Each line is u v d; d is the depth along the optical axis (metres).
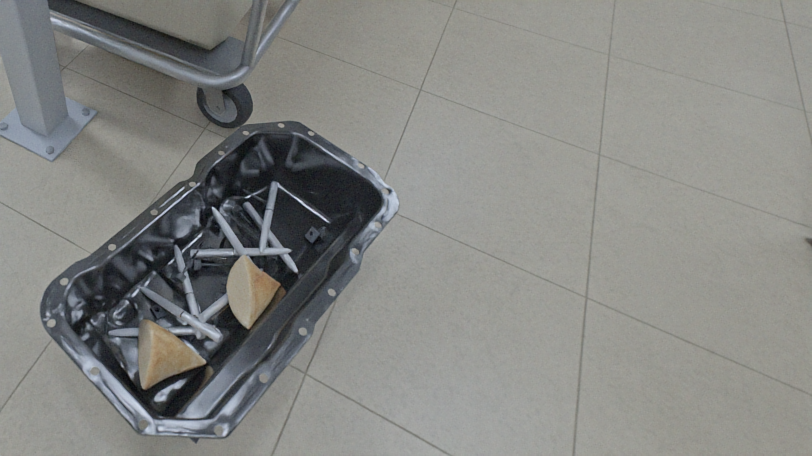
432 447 0.578
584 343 0.651
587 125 0.879
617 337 0.657
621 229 0.754
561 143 0.854
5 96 0.902
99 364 0.507
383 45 1.000
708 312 0.679
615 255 0.728
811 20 1.059
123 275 0.628
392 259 0.720
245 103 0.792
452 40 1.012
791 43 1.014
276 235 0.727
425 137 0.858
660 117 0.892
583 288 0.697
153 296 0.651
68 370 0.624
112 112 0.882
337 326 0.661
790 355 0.648
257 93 0.914
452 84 0.936
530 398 0.611
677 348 0.650
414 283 0.698
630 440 0.586
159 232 0.635
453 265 0.715
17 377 0.618
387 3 1.083
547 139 0.859
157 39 0.781
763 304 0.688
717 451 0.582
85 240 0.732
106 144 0.839
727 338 0.659
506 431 0.589
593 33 1.031
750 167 0.827
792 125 0.883
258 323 0.600
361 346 0.646
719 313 0.679
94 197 0.776
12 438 0.578
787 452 0.583
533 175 0.812
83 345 0.518
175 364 0.580
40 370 0.623
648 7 1.084
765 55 0.992
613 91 0.930
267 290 0.616
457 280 0.701
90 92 0.910
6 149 0.830
